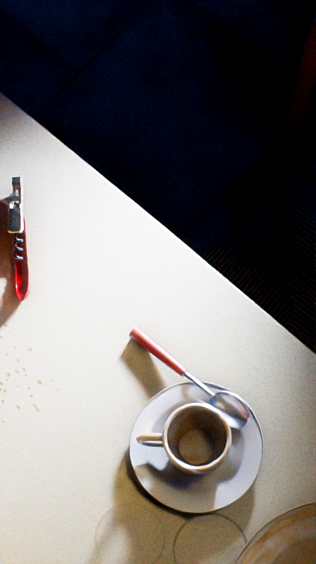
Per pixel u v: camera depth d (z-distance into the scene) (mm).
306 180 2027
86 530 1107
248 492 1113
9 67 2111
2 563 1100
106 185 1213
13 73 2107
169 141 2058
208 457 1113
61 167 1220
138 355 1157
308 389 1141
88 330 1166
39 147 1228
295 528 1086
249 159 2043
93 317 1170
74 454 1129
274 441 1127
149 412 1126
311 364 1149
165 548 1100
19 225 1152
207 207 2018
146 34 2123
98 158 2052
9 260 1191
